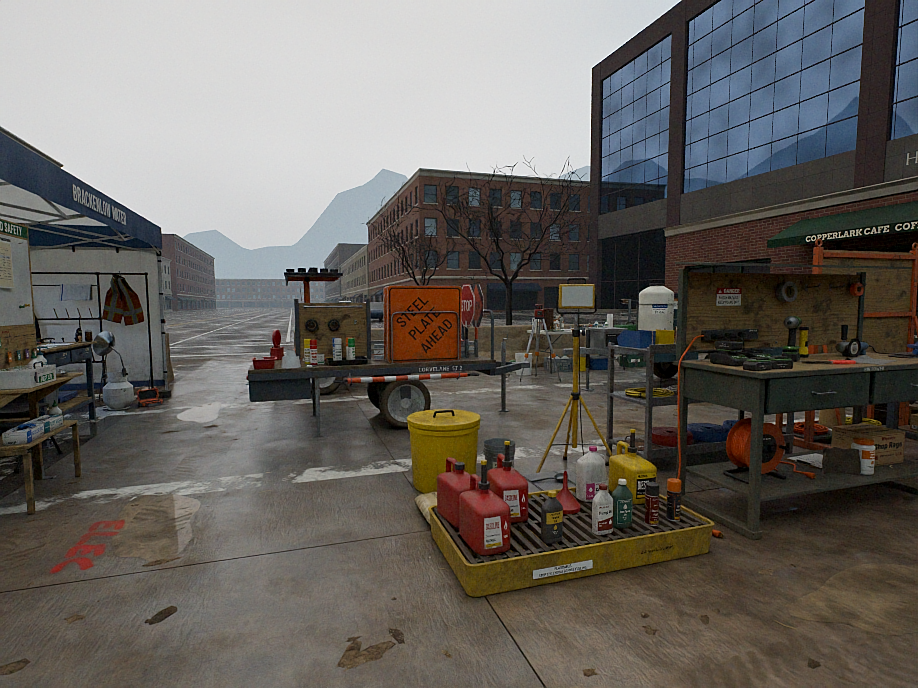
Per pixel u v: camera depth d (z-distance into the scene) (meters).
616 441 3.989
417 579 2.265
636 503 2.721
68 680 1.667
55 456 4.172
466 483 2.478
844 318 3.483
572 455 4.095
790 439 4.014
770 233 12.107
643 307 6.944
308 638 1.869
